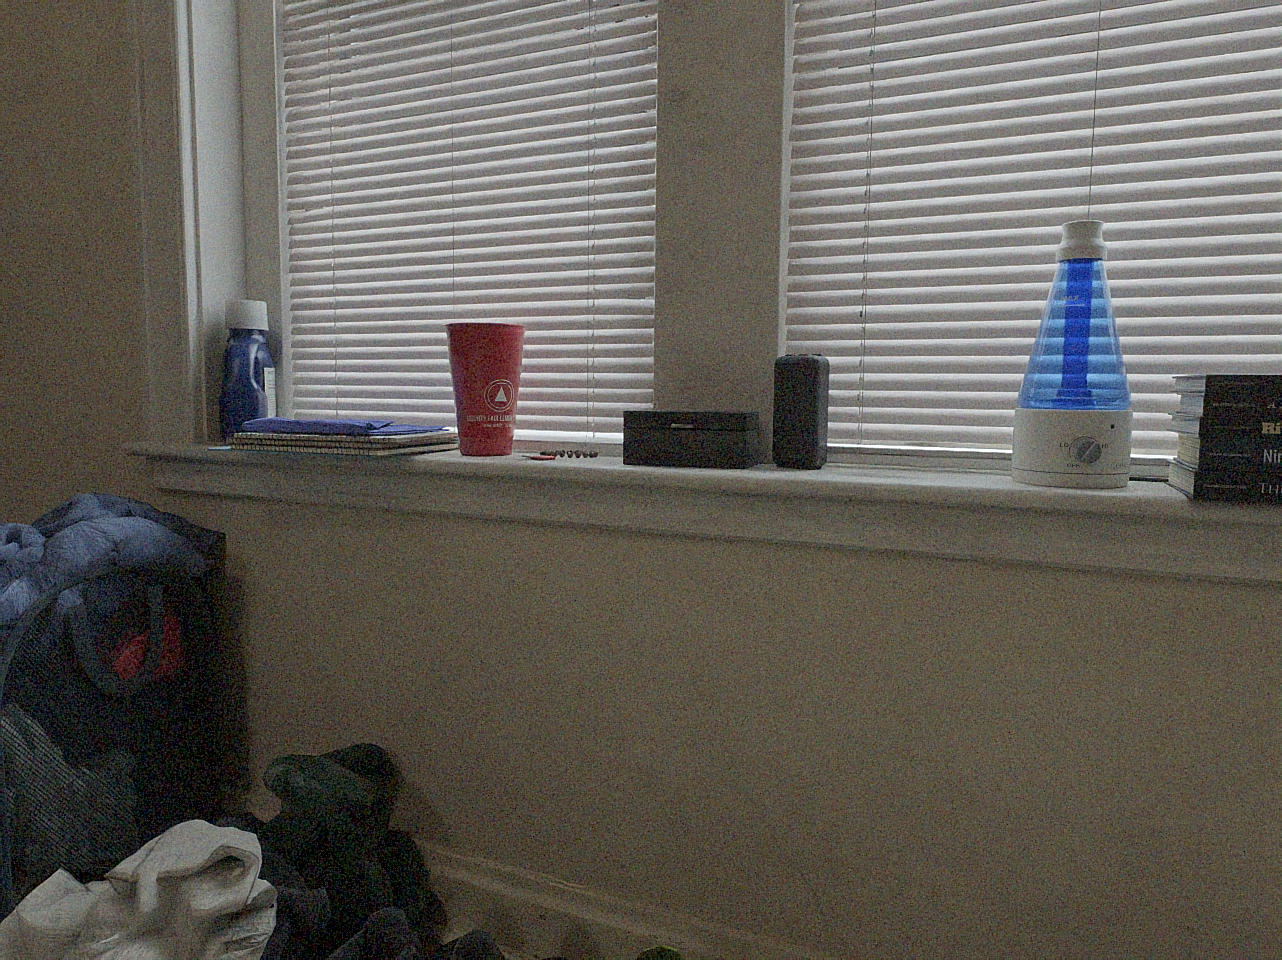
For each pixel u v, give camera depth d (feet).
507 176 4.273
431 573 4.212
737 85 3.688
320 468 4.367
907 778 3.328
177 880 3.255
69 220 5.134
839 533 3.302
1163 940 3.003
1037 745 3.124
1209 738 2.898
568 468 3.658
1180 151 3.085
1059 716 3.086
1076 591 3.032
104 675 3.861
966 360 3.447
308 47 4.707
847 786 3.429
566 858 4.013
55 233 5.198
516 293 4.288
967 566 3.176
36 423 5.419
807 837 3.516
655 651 3.737
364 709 4.463
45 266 5.261
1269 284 3.009
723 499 3.497
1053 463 2.947
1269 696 2.818
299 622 4.607
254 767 4.839
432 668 4.256
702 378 3.857
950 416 3.482
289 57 4.799
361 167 4.633
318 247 4.822
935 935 3.331
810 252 3.658
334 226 4.731
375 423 4.394
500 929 4.115
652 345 4.010
